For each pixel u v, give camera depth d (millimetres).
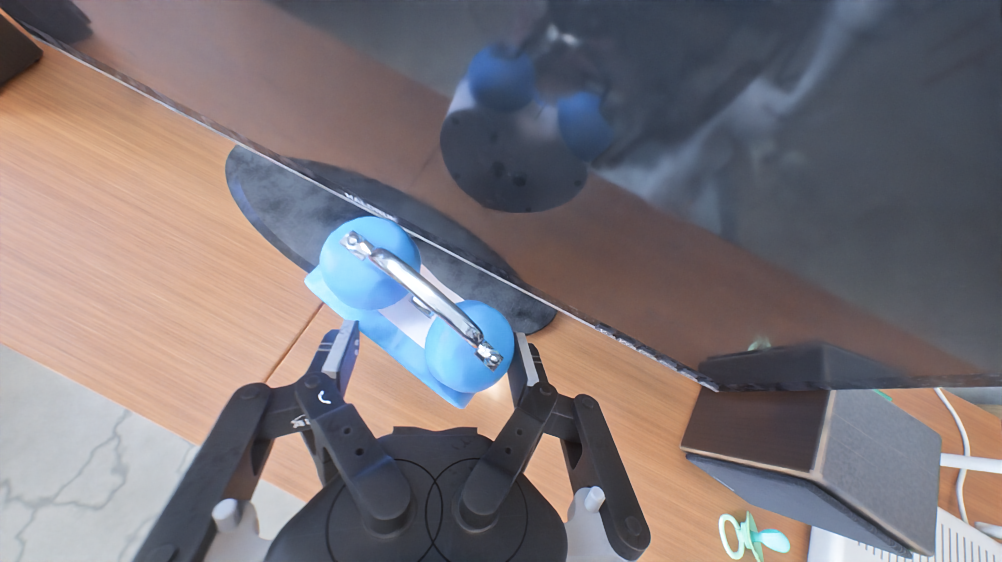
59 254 332
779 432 271
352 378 338
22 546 693
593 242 203
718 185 133
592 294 261
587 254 216
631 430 366
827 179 113
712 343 242
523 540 99
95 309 322
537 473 336
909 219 113
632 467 353
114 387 303
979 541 352
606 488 118
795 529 359
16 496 717
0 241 328
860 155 103
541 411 141
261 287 353
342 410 117
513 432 123
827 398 254
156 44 234
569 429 150
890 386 194
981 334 138
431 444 119
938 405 442
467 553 94
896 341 162
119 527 726
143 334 321
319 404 122
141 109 398
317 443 117
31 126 370
